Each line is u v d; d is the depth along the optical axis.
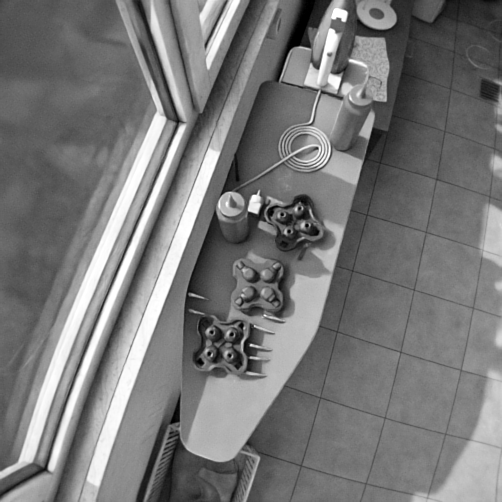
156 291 0.850
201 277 0.980
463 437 1.664
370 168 2.010
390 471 1.637
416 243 1.903
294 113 1.099
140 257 0.862
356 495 1.613
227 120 0.958
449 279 1.855
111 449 0.768
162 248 0.875
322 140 1.076
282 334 0.942
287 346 0.934
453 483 1.611
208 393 0.909
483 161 2.016
